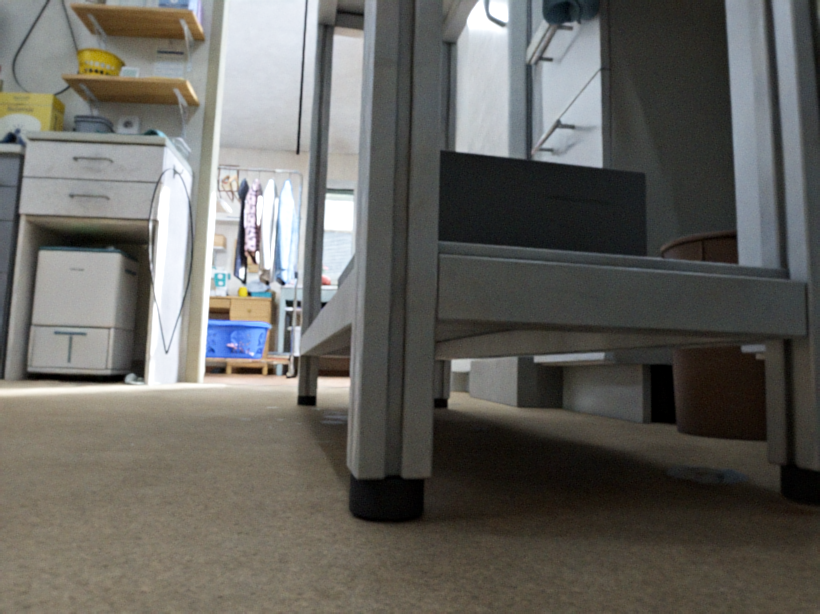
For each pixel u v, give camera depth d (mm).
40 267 2150
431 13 333
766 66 410
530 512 333
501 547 264
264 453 533
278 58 4595
